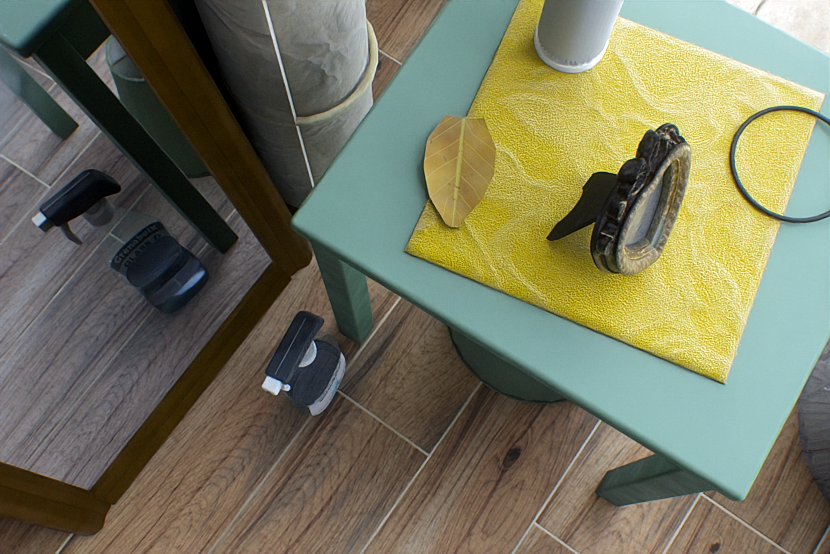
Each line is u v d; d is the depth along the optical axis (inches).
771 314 29.49
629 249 27.55
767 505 45.17
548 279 29.61
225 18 31.58
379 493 45.16
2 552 44.23
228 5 30.61
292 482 45.26
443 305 29.46
